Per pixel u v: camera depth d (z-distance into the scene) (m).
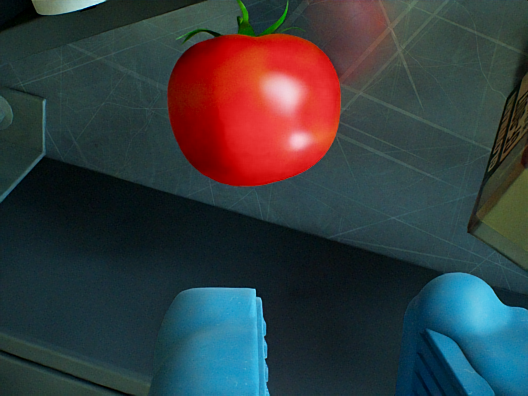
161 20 0.453
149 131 0.485
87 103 0.487
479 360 0.218
